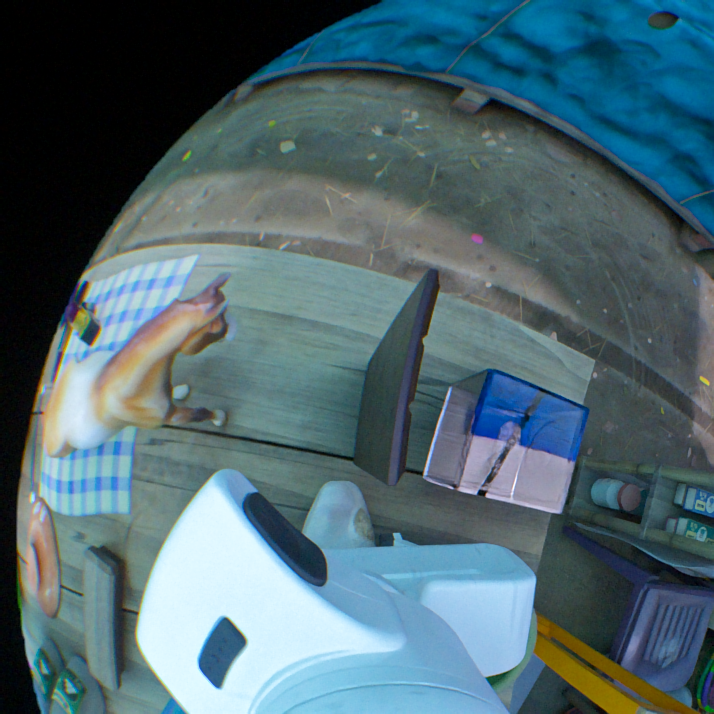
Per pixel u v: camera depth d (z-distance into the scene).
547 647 0.687
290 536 0.077
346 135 0.396
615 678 0.984
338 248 0.619
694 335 1.563
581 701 1.462
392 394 0.110
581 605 1.491
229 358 0.141
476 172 0.758
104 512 0.075
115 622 0.079
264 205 0.370
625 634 1.078
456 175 0.725
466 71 0.357
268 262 0.132
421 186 0.678
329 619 0.070
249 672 0.059
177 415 0.092
